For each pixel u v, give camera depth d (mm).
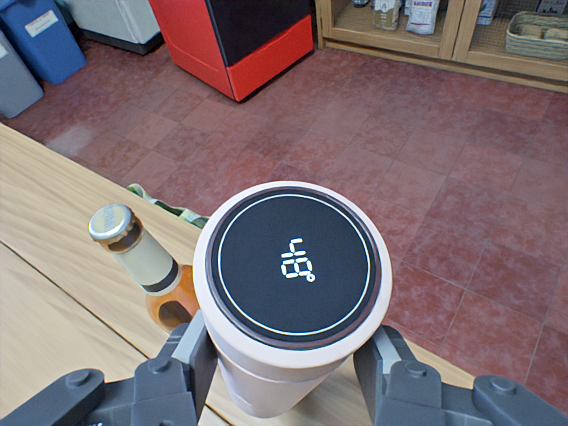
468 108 1575
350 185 1447
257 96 1861
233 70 1682
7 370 417
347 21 1944
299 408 346
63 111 2067
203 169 1632
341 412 339
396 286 1187
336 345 98
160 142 1784
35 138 1965
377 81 1773
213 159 1657
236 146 1680
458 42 1587
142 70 2177
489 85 1631
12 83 2035
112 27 2188
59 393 92
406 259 1233
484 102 1578
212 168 1626
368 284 106
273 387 129
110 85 2140
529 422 82
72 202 551
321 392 351
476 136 1481
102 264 478
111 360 403
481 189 1339
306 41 1888
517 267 1159
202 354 120
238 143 1689
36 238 522
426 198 1356
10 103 2066
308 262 109
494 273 1160
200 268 108
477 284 1149
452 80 1689
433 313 1121
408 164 1458
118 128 1899
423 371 98
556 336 1035
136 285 451
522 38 1506
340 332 99
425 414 77
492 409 88
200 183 1586
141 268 228
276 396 150
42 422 83
